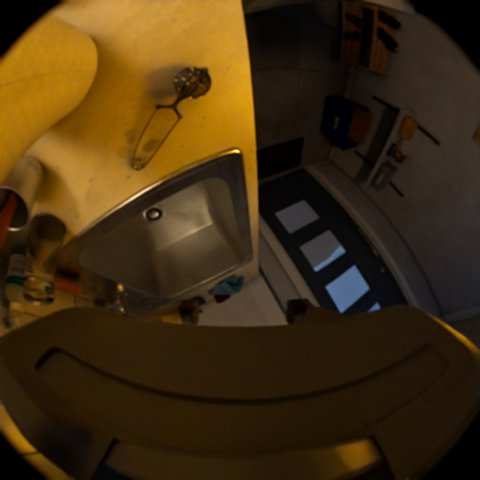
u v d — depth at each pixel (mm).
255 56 622
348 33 343
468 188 351
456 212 531
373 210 1420
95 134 140
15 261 133
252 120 235
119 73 95
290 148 1453
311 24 388
